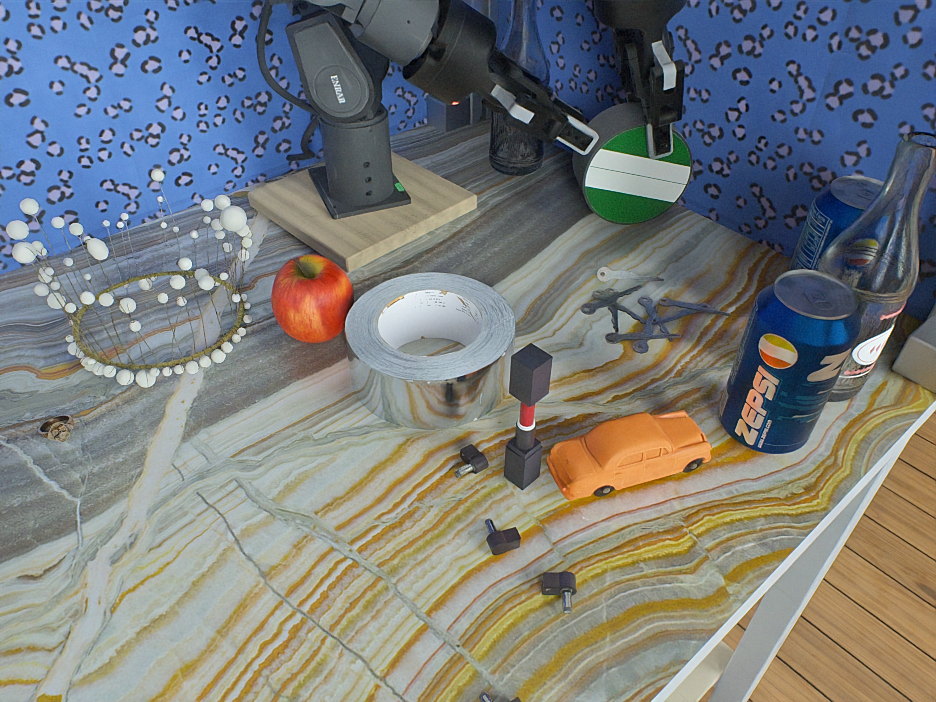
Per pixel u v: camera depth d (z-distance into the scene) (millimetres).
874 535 1413
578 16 742
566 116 605
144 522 456
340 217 694
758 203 679
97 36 605
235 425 518
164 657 392
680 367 566
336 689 380
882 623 1279
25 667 388
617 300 629
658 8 563
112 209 688
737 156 674
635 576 430
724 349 582
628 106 678
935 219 567
